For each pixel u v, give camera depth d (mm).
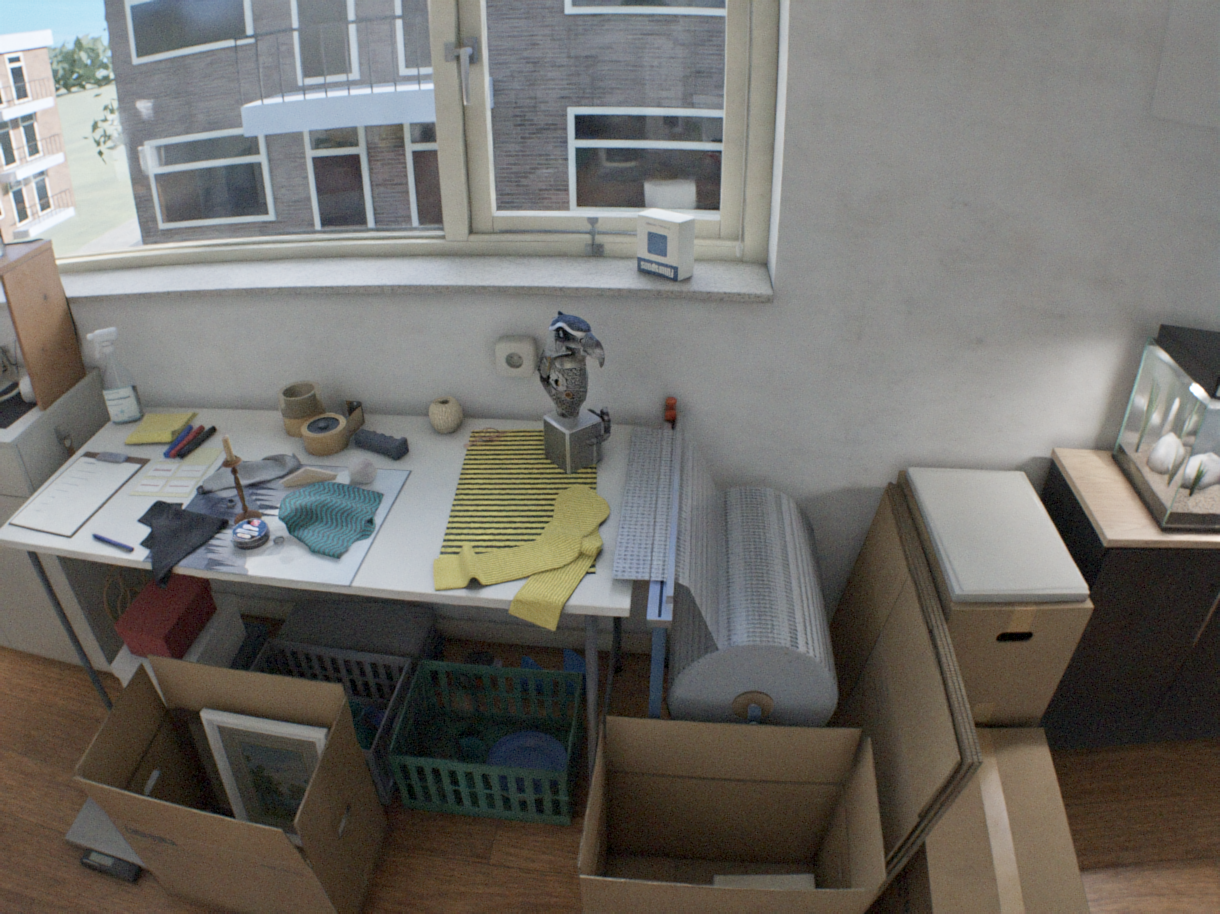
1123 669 1616
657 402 1834
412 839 1726
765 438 1851
